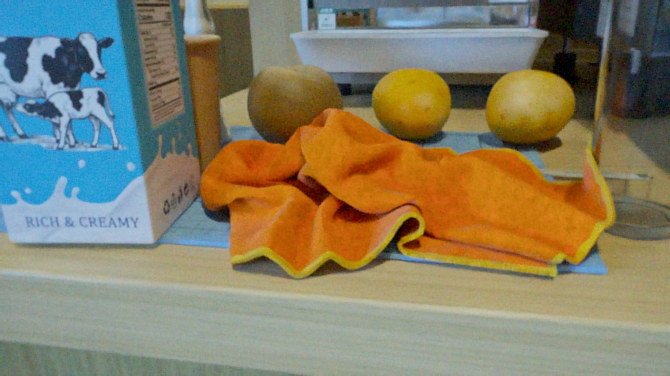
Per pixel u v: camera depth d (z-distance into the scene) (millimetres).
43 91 246
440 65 579
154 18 269
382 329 226
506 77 438
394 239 273
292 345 238
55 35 237
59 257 268
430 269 249
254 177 303
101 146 254
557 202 253
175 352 253
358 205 276
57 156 257
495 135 443
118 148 254
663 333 203
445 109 443
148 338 253
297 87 414
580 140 475
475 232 255
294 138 311
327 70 608
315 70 441
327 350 236
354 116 309
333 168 276
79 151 255
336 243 254
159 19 276
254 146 327
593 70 951
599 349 210
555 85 416
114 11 232
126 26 239
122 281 245
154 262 261
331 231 262
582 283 234
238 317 239
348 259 248
